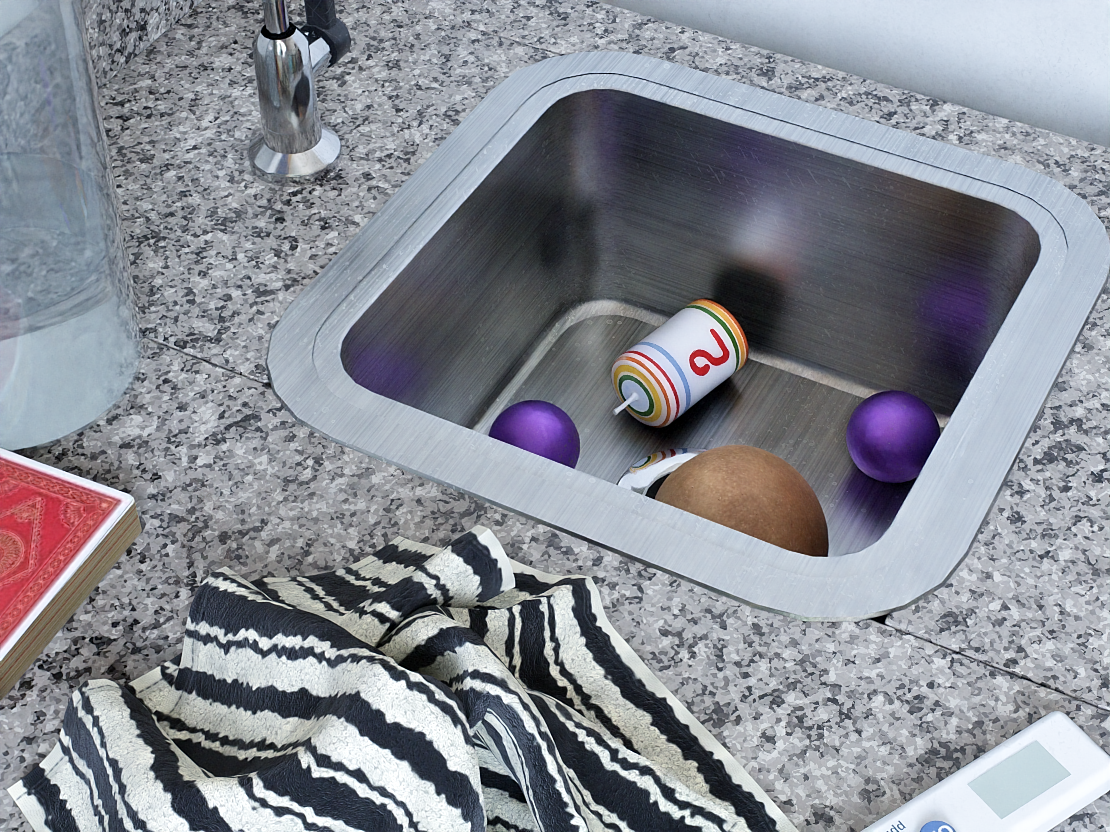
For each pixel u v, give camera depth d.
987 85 0.983
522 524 0.720
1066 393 0.764
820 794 0.635
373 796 0.565
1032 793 0.617
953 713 0.657
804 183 0.891
